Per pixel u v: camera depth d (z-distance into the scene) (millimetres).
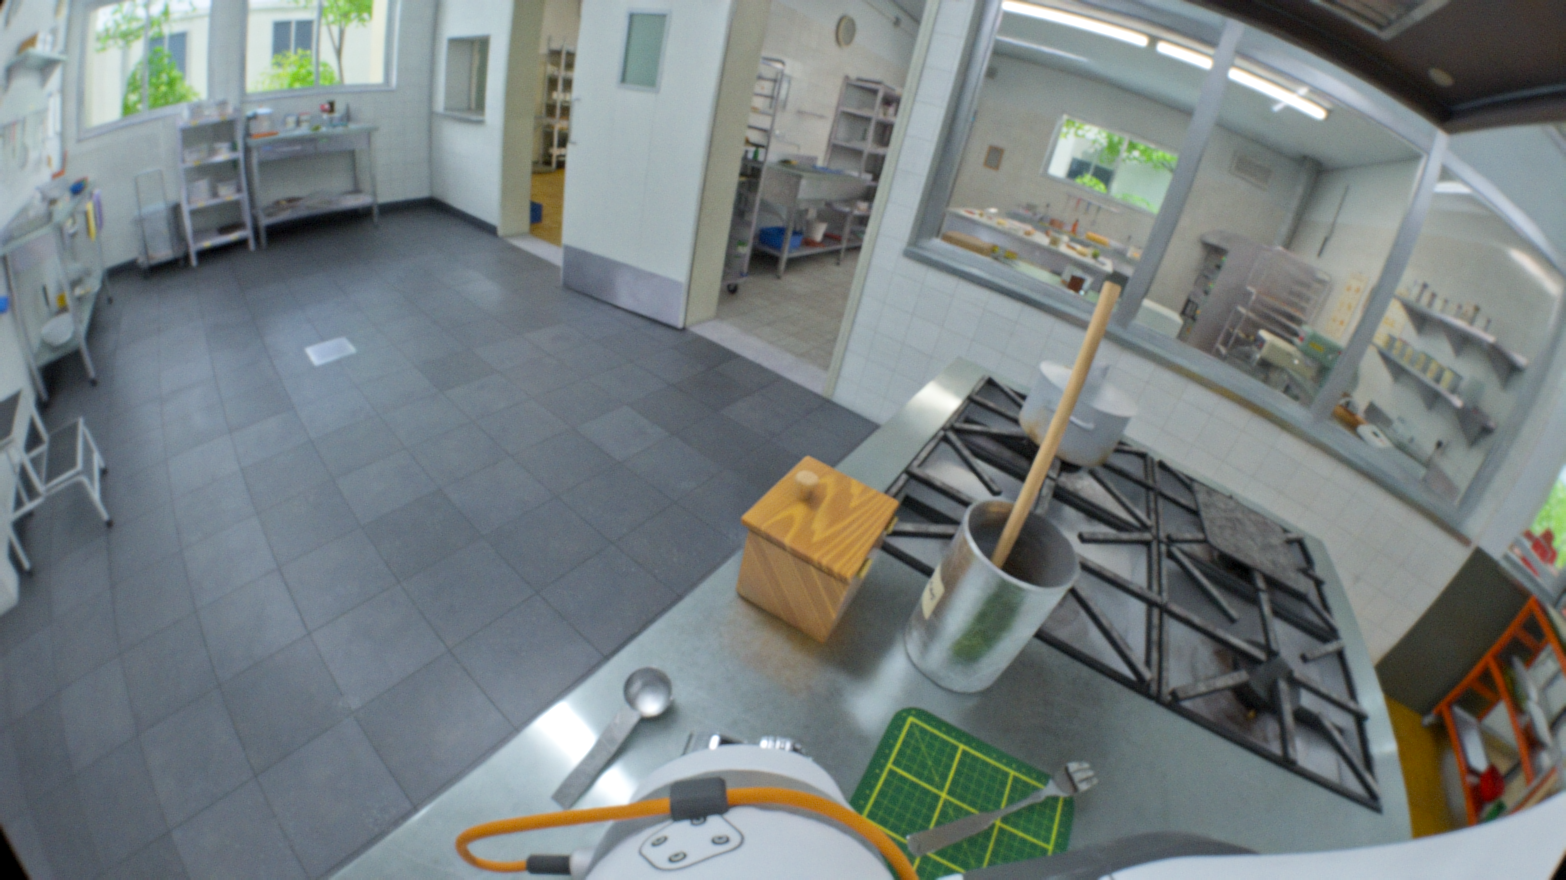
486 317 2768
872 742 387
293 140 2826
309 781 779
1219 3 880
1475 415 1259
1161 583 620
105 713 572
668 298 3056
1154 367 1864
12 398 620
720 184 2834
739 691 405
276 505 1349
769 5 2416
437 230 3934
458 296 2928
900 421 850
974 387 1055
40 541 729
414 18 3486
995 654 406
